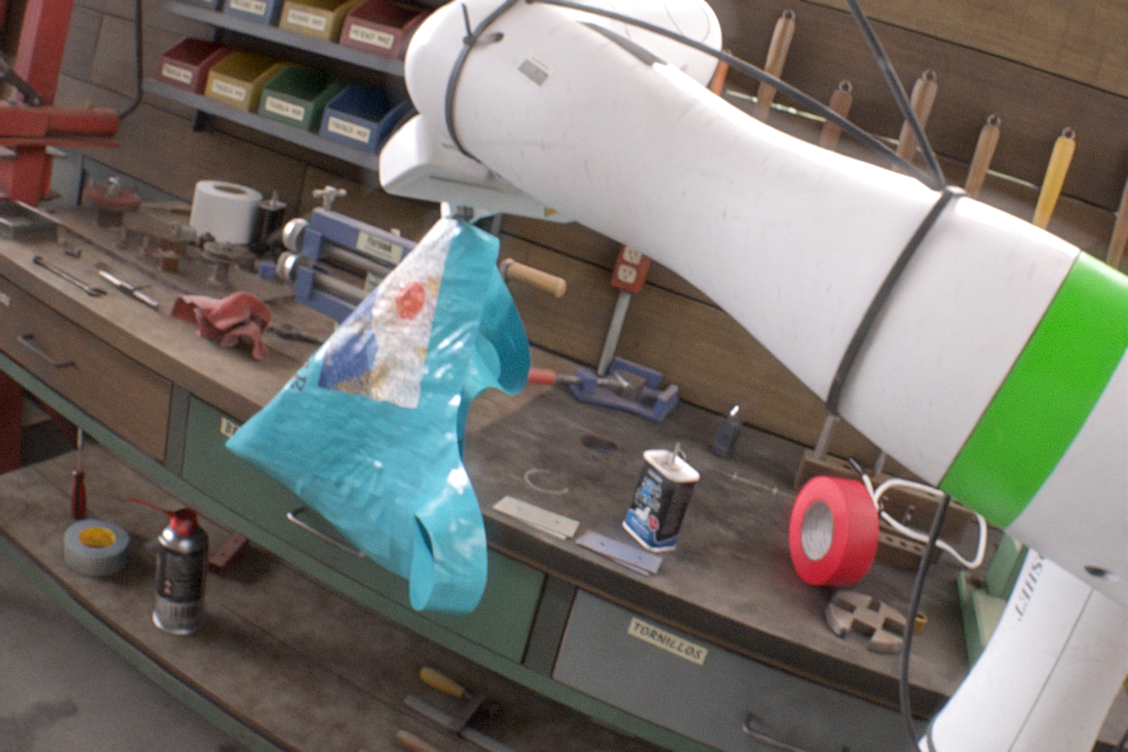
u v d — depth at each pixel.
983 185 1.432
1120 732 0.827
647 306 1.607
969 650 0.936
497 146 0.427
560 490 1.089
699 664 0.948
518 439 1.207
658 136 0.384
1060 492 0.286
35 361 1.221
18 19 2.038
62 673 1.321
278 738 1.166
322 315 1.456
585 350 1.647
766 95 1.483
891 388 0.319
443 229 0.758
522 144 0.413
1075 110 1.380
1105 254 1.388
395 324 0.752
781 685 0.925
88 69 1.958
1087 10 1.358
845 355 0.327
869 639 0.928
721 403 1.587
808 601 0.982
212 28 1.827
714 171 0.371
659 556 0.993
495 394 1.359
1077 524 0.286
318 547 1.077
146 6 1.883
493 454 1.132
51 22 1.545
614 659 0.976
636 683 0.972
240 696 1.215
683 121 0.386
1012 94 1.405
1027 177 1.411
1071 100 1.380
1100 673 0.450
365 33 1.476
